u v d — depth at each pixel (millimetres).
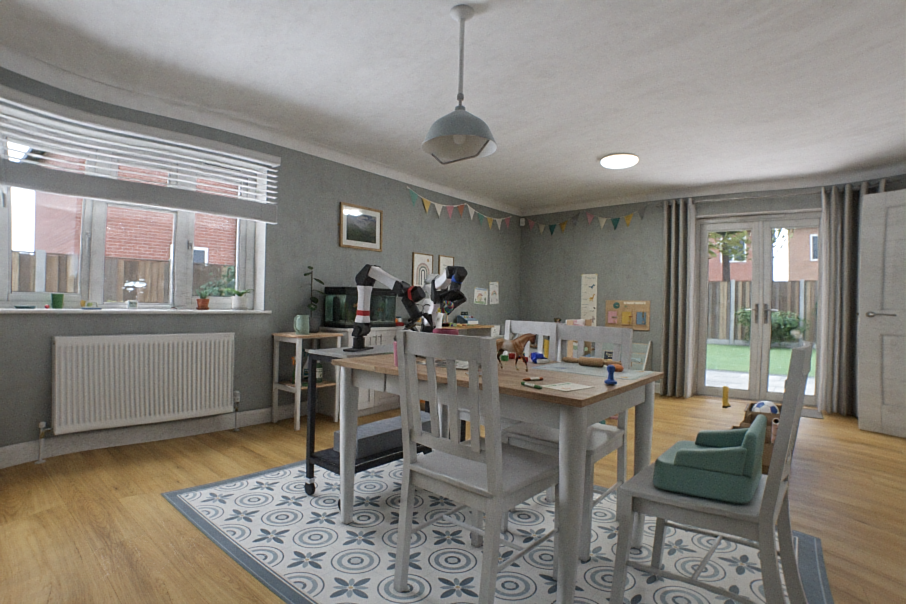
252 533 1992
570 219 6383
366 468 2341
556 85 2945
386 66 2752
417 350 1563
